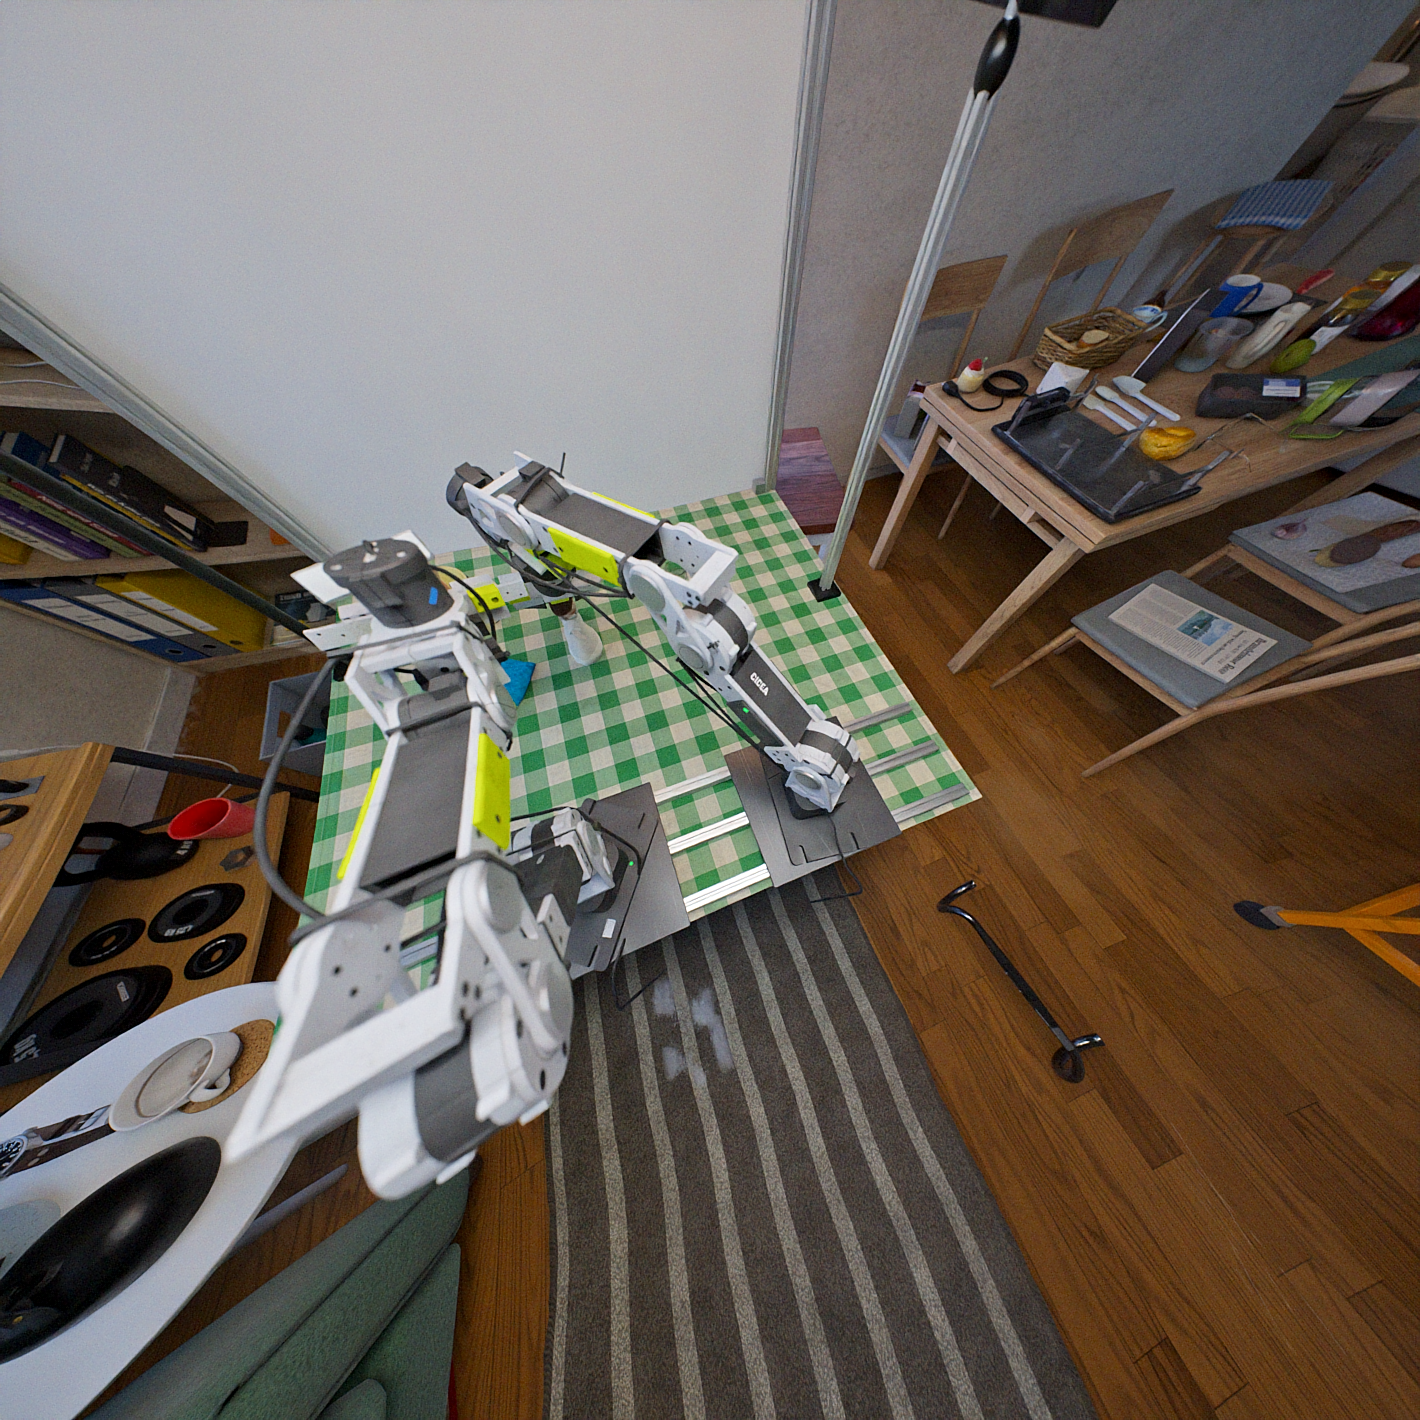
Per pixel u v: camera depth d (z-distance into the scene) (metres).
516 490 0.415
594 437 0.845
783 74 0.621
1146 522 1.147
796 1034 1.190
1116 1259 1.068
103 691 1.498
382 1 0.514
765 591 0.906
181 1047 0.760
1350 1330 1.073
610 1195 1.057
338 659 0.311
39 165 0.542
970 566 2.135
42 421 1.337
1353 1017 1.304
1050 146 1.658
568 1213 1.045
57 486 0.506
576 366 0.748
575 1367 0.972
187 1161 0.718
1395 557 1.476
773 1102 1.127
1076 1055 1.099
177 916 1.167
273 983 0.840
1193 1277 1.072
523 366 0.725
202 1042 0.777
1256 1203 1.129
